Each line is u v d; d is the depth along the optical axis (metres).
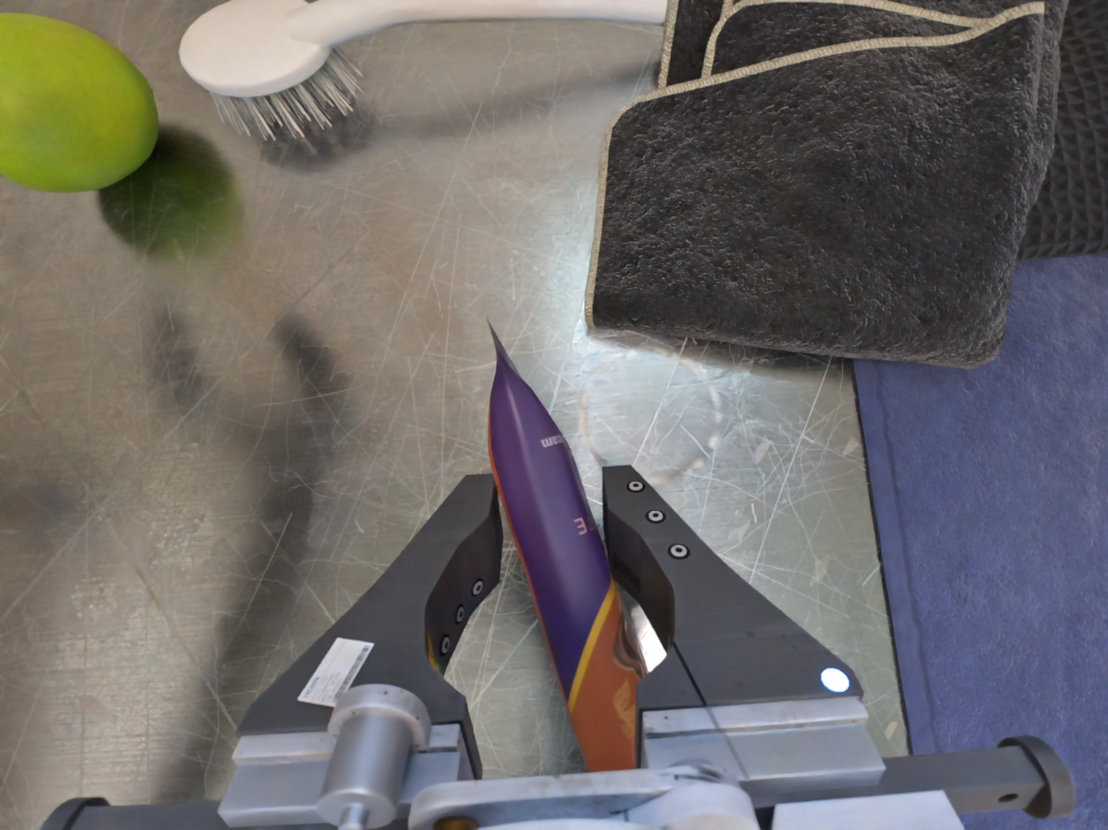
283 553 0.228
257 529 0.230
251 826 0.095
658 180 0.234
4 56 0.197
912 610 0.213
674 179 0.232
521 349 0.239
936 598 0.213
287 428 0.237
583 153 0.253
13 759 0.219
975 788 0.094
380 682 0.109
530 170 0.253
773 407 0.230
